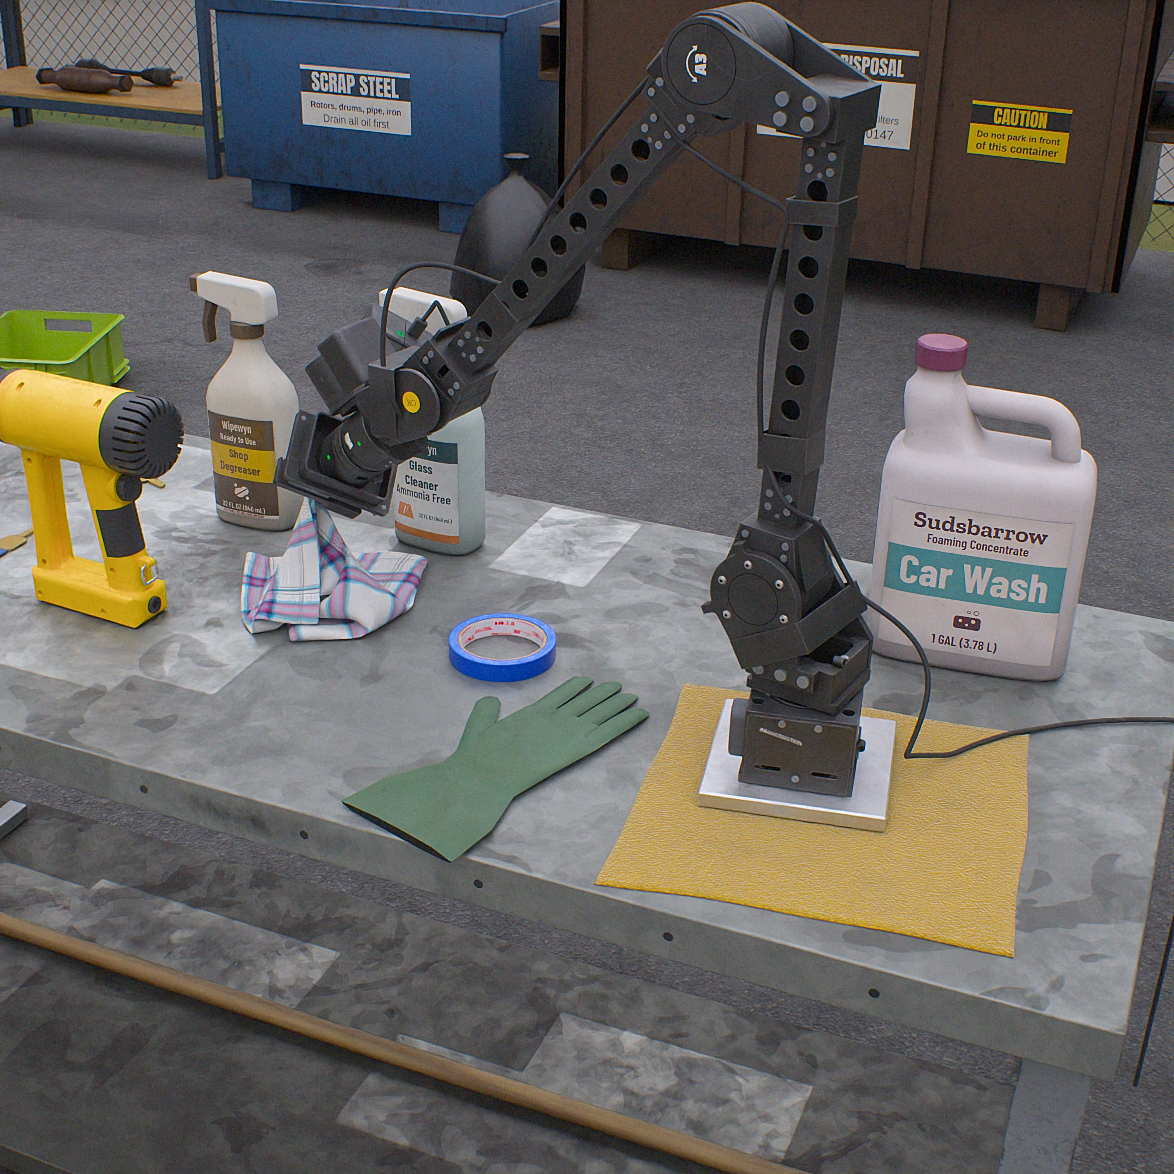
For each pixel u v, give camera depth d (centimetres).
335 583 153.9
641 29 524.8
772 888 118.9
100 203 640.2
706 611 126.9
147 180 675.8
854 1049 187.8
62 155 716.1
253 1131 174.5
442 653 149.3
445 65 577.9
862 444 427.9
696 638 152.9
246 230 606.8
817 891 118.7
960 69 491.8
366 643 150.7
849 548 371.1
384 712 139.9
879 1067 185.2
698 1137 175.2
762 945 114.5
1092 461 142.3
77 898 209.4
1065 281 506.0
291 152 616.9
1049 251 504.1
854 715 125.4
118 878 213.4
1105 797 130.5
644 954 243.6
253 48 604.7
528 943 245.3
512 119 585.6
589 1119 174.7
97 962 196.3
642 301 536.3
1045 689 145.7
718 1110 178.8
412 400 135.2
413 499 166.0
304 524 154.6
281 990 194.8
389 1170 170.1
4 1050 184.3
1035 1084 115.0
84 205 637.0
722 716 137.5
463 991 195.4
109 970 197.1
